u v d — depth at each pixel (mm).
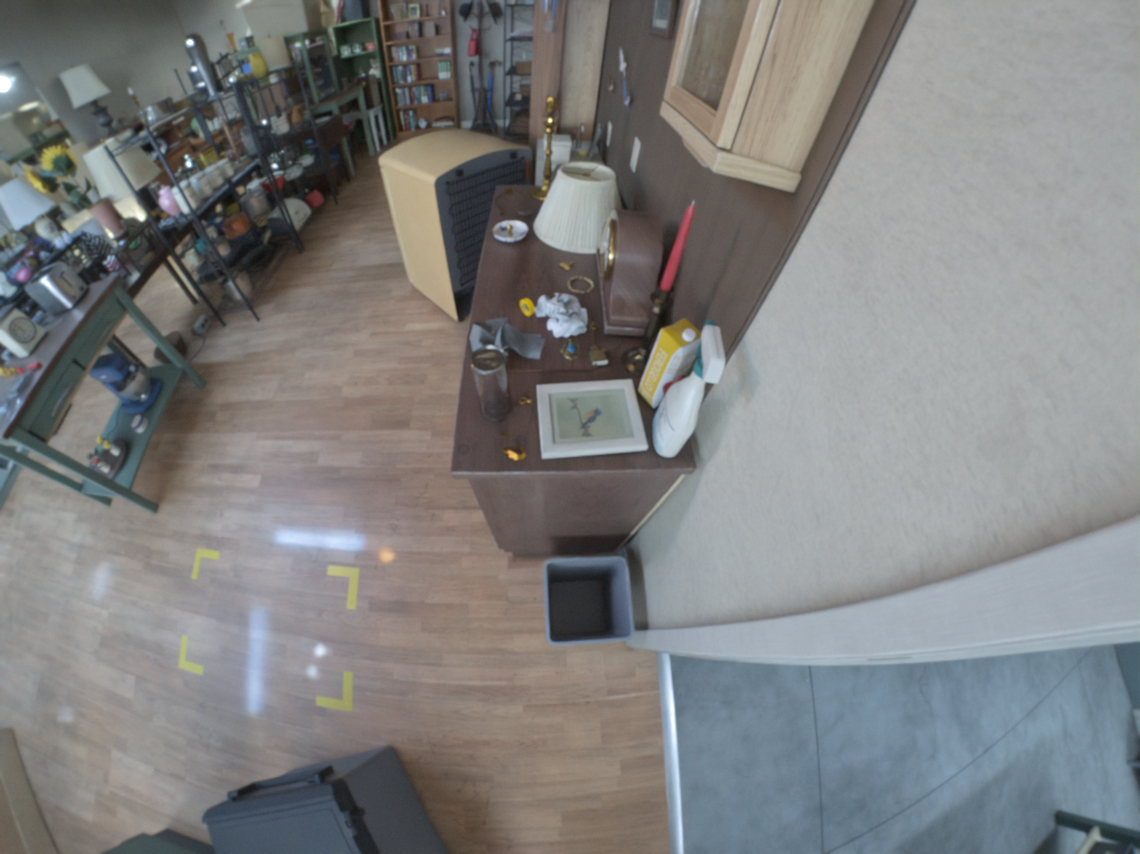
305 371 1770
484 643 1248
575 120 1772
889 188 245
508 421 738
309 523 1384
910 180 218
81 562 1014
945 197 188
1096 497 101
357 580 1300
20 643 695
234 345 1830
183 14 1567
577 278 976
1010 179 129
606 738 1104
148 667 900
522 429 732
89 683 758
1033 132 102
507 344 800
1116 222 74
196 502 1332
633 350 844
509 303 907
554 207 986
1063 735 875
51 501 1107
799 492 438
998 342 170
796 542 437
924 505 246
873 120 234
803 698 1182
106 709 734
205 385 1666
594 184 910
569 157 1571
